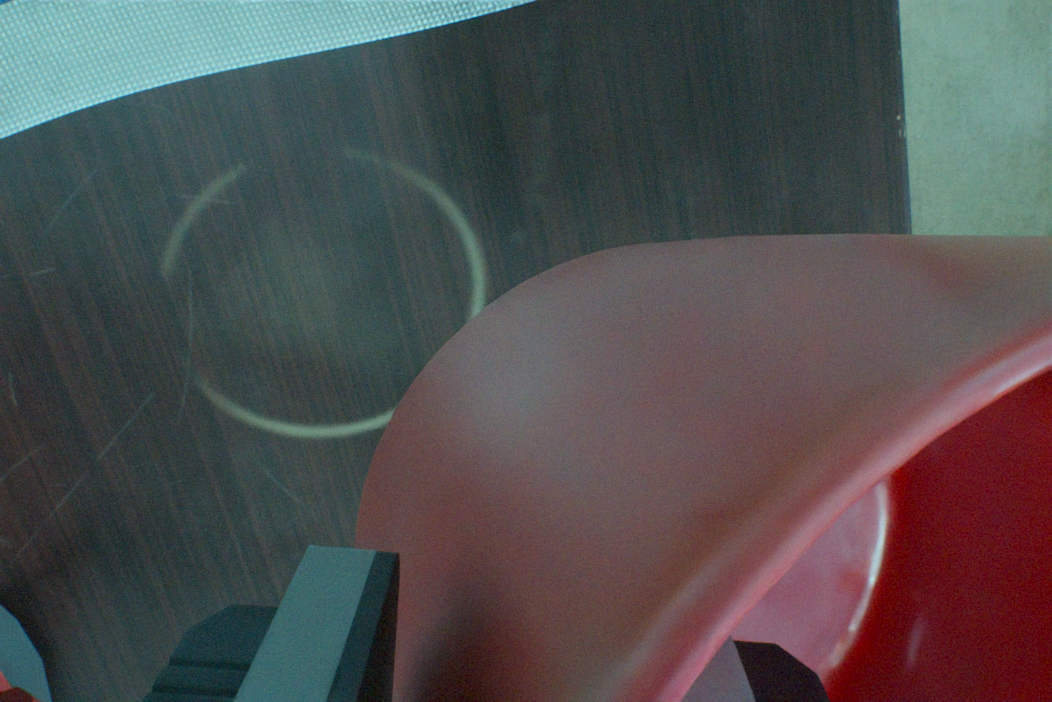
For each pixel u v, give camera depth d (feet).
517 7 1.184
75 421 1.289
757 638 0.619
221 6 1.137
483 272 1.293
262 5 1.143
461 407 0.461
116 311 1.246
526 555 0.328
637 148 1.263
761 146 1.284
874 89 1.278
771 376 0.305
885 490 0.624
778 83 1.258
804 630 0.627
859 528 0.626
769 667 0.322
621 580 0.280
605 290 0.458
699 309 0.379
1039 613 0.562
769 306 0.351
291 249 1.249
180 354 1.277
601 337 0.408
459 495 0.401
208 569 1.390
